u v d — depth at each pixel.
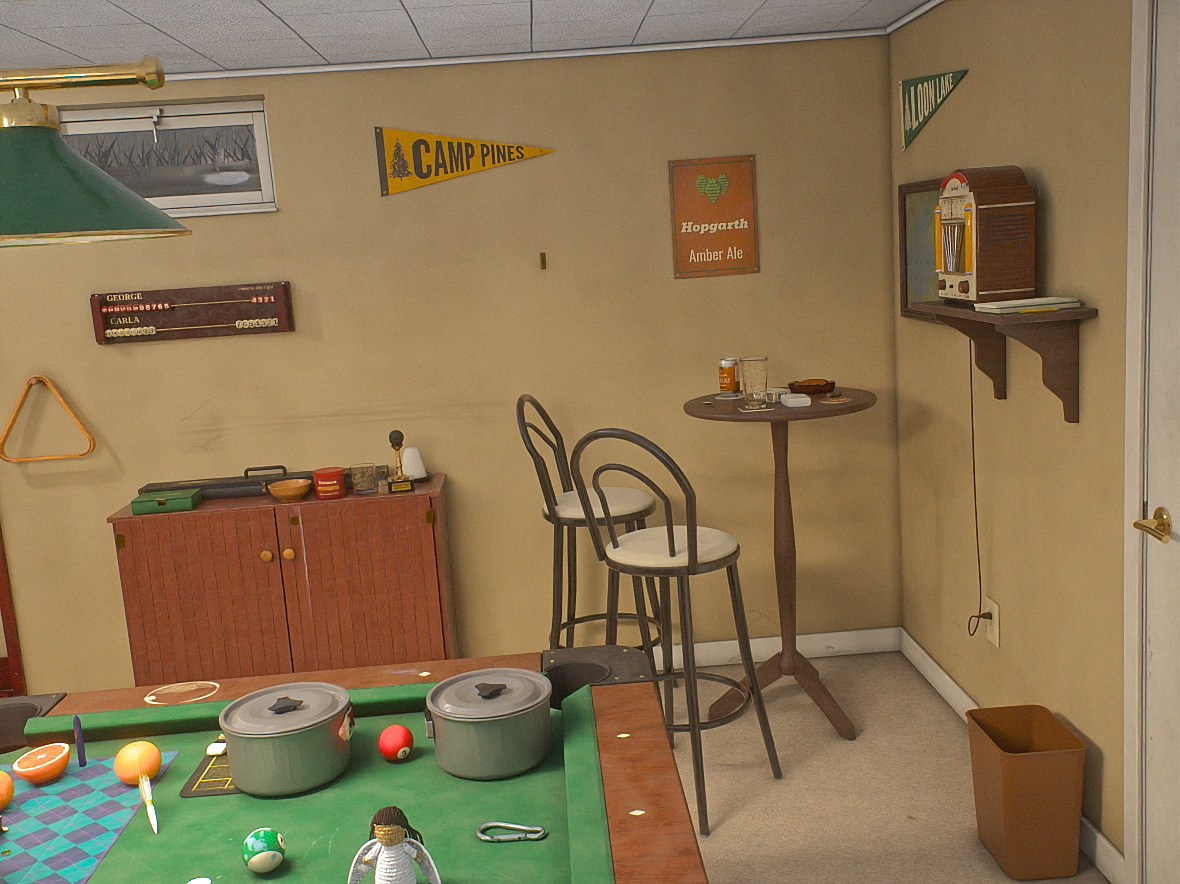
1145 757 2.570
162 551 3.763
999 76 3.055
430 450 4.098
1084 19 2.584
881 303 4.085
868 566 4.247
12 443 4.025
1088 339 2.667
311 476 3.921
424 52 3.750
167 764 1.933
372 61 3.852
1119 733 2.673
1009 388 3.136
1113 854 2.725
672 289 4.042
